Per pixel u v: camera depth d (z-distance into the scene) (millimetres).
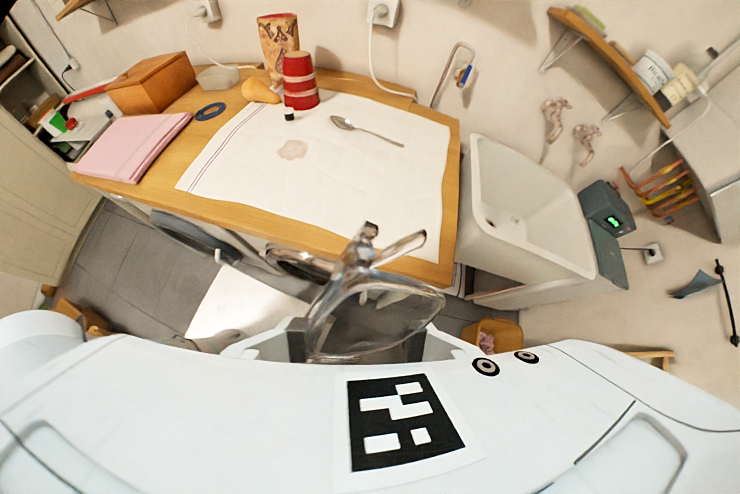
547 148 579
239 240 607
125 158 247
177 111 343
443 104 567
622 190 560
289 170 336
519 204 823
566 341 59
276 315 424
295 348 78
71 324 68
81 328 77
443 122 493
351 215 328
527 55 335
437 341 79
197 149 315
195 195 283
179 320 887
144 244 951
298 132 374
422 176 393
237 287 423
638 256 585
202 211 277
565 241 647
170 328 855
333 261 548
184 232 504
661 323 420
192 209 274
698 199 288
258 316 414
